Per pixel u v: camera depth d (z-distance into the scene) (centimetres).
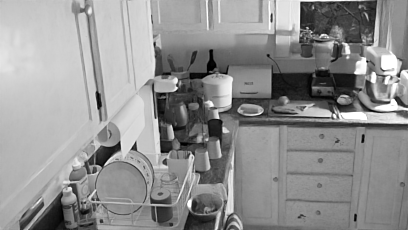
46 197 150.0
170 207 150.9
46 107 93.0
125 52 142.8
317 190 257.3
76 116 107.4
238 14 258.0
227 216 197.1
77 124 108.0
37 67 89.3
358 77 291.8
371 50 258.3
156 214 146.6
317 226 266.2
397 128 240.4
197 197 161.6
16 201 81.4
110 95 128.6
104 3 124.8
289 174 256.5
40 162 90.8
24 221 125.3
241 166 258.6
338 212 260.5
